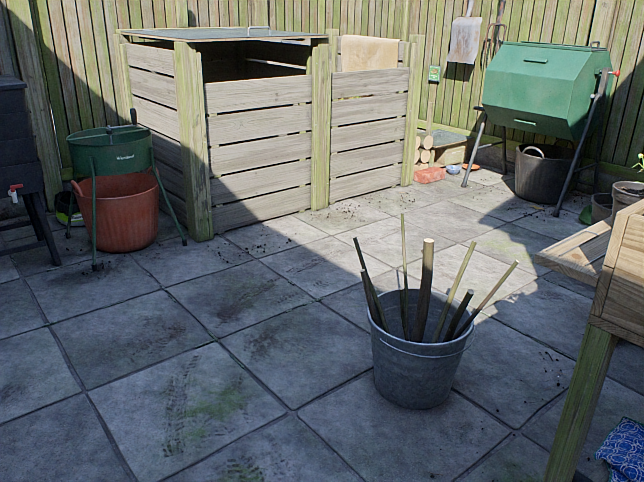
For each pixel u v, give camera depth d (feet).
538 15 10.993
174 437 4.698
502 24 11.347
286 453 4.556
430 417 4.978
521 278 7.571
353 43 11.475
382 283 7.387
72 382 5.345
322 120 9.288
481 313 6.689
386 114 10.364
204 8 10.329
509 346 6.042
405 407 5.093
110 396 5.172
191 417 4.934
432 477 4.319
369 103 9.976
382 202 10.411
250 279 7.425
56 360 5.667
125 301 6.861
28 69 8.631
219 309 6.686
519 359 5.818
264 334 6.197
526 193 10.524
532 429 4.845
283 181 9.305
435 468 4.420
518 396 5.259
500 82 10.054
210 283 7.301
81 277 7.399
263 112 8.561
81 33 9.093
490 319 6.563
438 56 13.279
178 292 7.060
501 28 11.736
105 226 7.793
